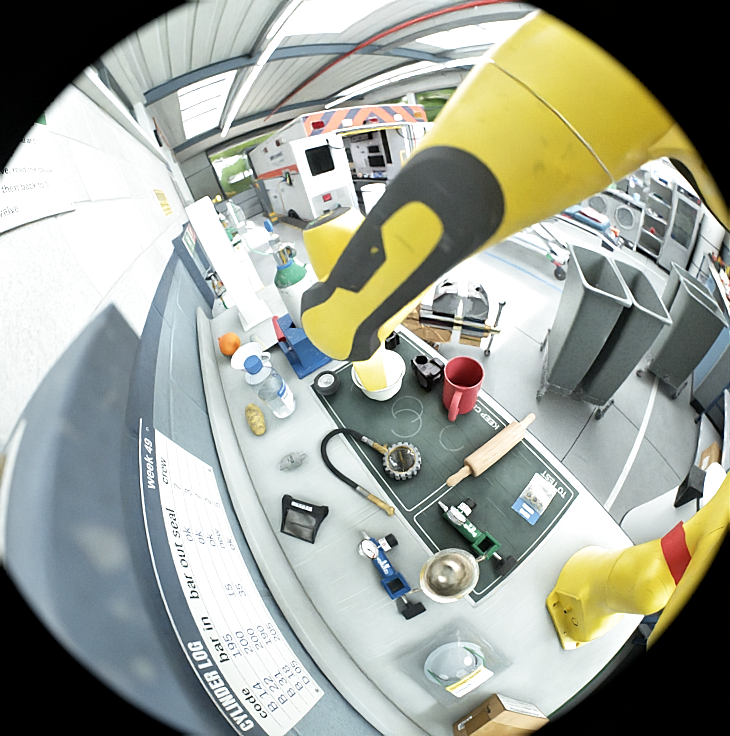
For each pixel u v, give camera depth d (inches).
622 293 27.11
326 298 8.56
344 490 18.81
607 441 41.12
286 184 172.95
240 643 6.00
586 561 8.62
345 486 19.01
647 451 33.83
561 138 2.17
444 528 15.26
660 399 39.11
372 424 22.10
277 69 79.10
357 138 185.20
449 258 4.98
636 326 25.94
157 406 14.41
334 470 19.62
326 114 98.63
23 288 3.79
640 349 27.58
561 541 11.63
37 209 3.71
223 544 11.68
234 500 16.09
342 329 9.08
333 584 14.00
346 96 169.03
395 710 5.45
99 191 12.09
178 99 62.84
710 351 22.94
